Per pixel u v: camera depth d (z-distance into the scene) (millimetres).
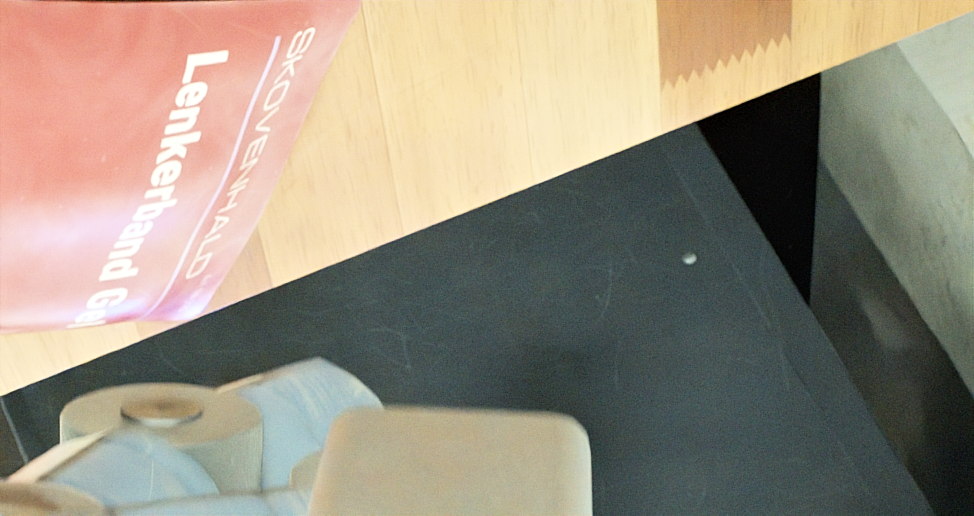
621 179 2174
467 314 2129
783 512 2009
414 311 2137
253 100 740
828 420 2042
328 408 267
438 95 790
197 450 250
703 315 2102
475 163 822
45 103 695
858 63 2255
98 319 780
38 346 815
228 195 767
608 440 2058
